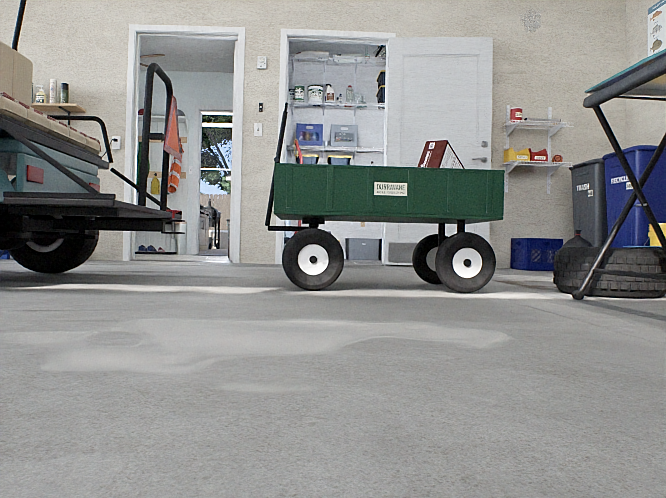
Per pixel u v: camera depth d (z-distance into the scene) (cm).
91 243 276.0
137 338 99.2
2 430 49.5
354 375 75.2
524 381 73.4
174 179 719.5
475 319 136.5
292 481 40.9
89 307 142.1
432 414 58.3
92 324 113.9
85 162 250.3
